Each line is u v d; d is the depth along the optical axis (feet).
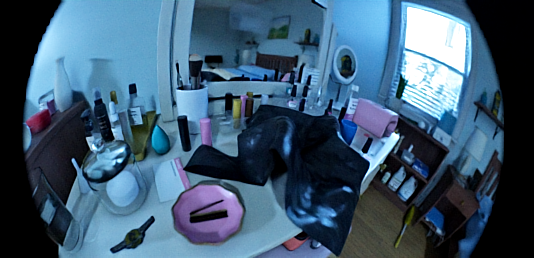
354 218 2.927
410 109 3.384
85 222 0.221
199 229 0.454
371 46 2.720
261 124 0.847
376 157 1.079
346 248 2.212
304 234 1.353
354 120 1.750
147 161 0.720
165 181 0.633
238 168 0.791
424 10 1.549
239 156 0.894
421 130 2.406
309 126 1.184
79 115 0.639
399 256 1.597
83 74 0.608
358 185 0.771
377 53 3.023
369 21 2.258
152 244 0.340
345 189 0.698
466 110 1.214
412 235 1.976
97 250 0.167
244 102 1.240
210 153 0.768
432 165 2.432
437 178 2.285
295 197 0.582
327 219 0.542
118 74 0.905
